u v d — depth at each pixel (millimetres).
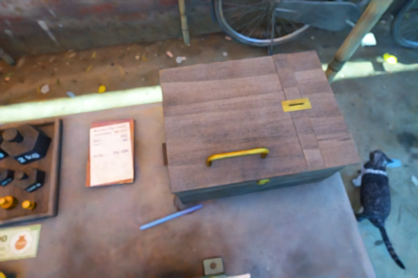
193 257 550
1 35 1655
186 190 442
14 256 549
